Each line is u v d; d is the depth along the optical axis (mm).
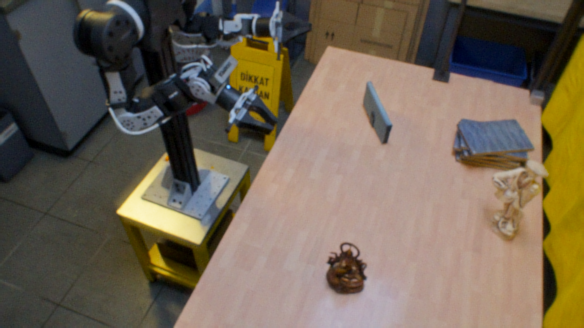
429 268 1151
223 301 1084
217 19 1284
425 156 1411
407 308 1078
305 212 1262
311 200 1290
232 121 1063
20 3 1752
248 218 1246
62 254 1963
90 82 2276
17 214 2099
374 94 1444
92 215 2103
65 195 2179
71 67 2123
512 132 1367
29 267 1917
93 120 2375
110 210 2124
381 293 1103
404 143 1448
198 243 1460
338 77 1671
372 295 1100
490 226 1227
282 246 1188
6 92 2088
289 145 1434
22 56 1859
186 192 1524
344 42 2772
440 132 1484
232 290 1103
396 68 1714
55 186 2215
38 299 1822
